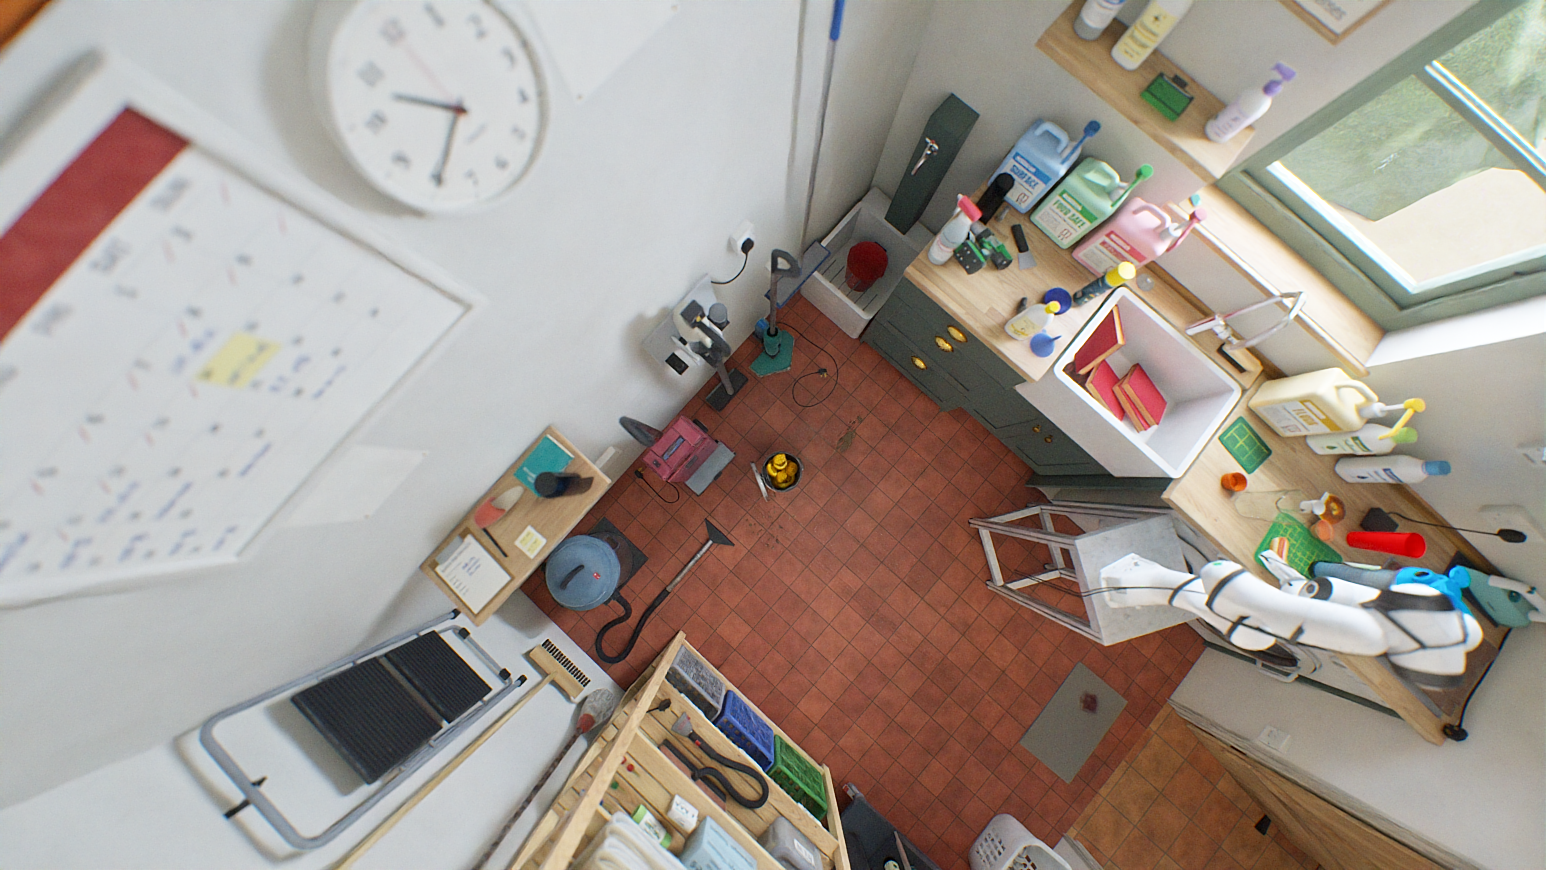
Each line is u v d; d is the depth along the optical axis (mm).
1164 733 2253
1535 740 1228
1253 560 1442
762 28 864
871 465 2393
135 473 518
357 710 1158
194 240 423
